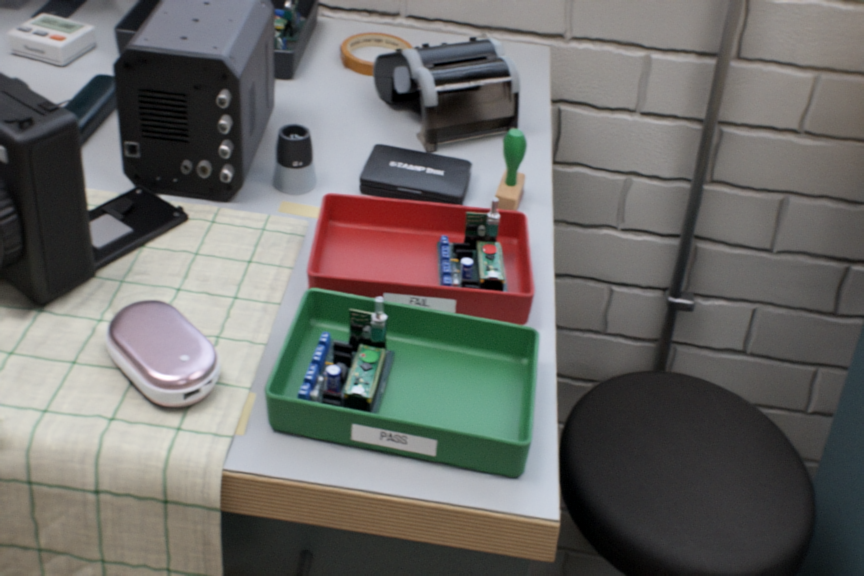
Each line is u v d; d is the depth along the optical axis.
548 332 0.783
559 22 1.266
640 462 1.207
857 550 1.281
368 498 0.637
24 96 0.736
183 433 0.658
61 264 0.750
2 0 1.199
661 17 1.248
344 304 0.752
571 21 1.263
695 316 1.438
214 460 0.642
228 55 0.847
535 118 1.088
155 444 0.648
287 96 1.080
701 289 1.417
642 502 1.156
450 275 0.807
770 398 1.487
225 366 0.716
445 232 0.875
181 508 0.647
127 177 0.892
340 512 0.645
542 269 0.853
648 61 1.276
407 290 0.769
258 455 0.652
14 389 0.680
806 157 1.311
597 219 1.385
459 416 0.691
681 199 1.357
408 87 1.016
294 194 0.917
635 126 1.317
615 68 1.285
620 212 1.376
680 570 1.097
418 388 0.710
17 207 0.715
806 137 1.298
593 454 1.212
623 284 1.427
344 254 0.839
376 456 0.660
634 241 1.394
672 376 1.340
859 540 1.278
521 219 0.867
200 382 0.672
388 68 1.057
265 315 0.769
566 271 1.428
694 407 1.294
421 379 0.719
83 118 0.961
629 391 1.309
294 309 0.780
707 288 1.415
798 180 1.326
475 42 1.045
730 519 1.146
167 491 0.643
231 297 0.783
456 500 0.634
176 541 0.657
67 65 1.094
